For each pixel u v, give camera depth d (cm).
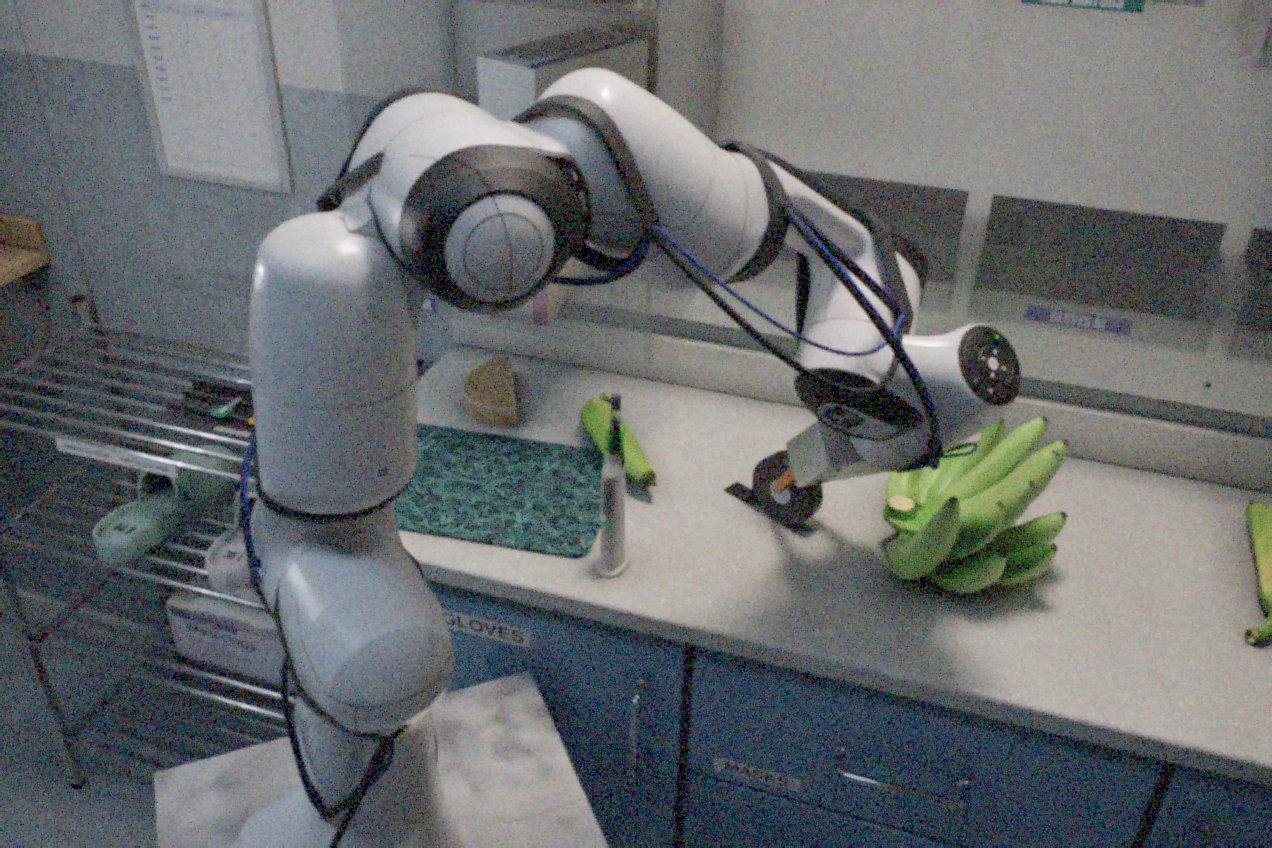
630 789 130.9
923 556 110.3
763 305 143.2
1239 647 111.1
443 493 129.8
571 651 122.1
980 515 108.6
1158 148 118.8
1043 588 118.2
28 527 173.0
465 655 128.1
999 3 116.6
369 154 71.5
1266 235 119.7
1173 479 136.1
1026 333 133.9
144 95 158.1
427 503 128.1
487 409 142.2
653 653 118.2
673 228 74.6
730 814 127.4
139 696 221.4
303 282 67.5
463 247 63.4
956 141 125.1
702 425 144.4
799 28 124.3
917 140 126.4
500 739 115.5
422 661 75.8
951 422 91.7
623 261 76.6
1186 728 101.8
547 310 125.3
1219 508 131.2
